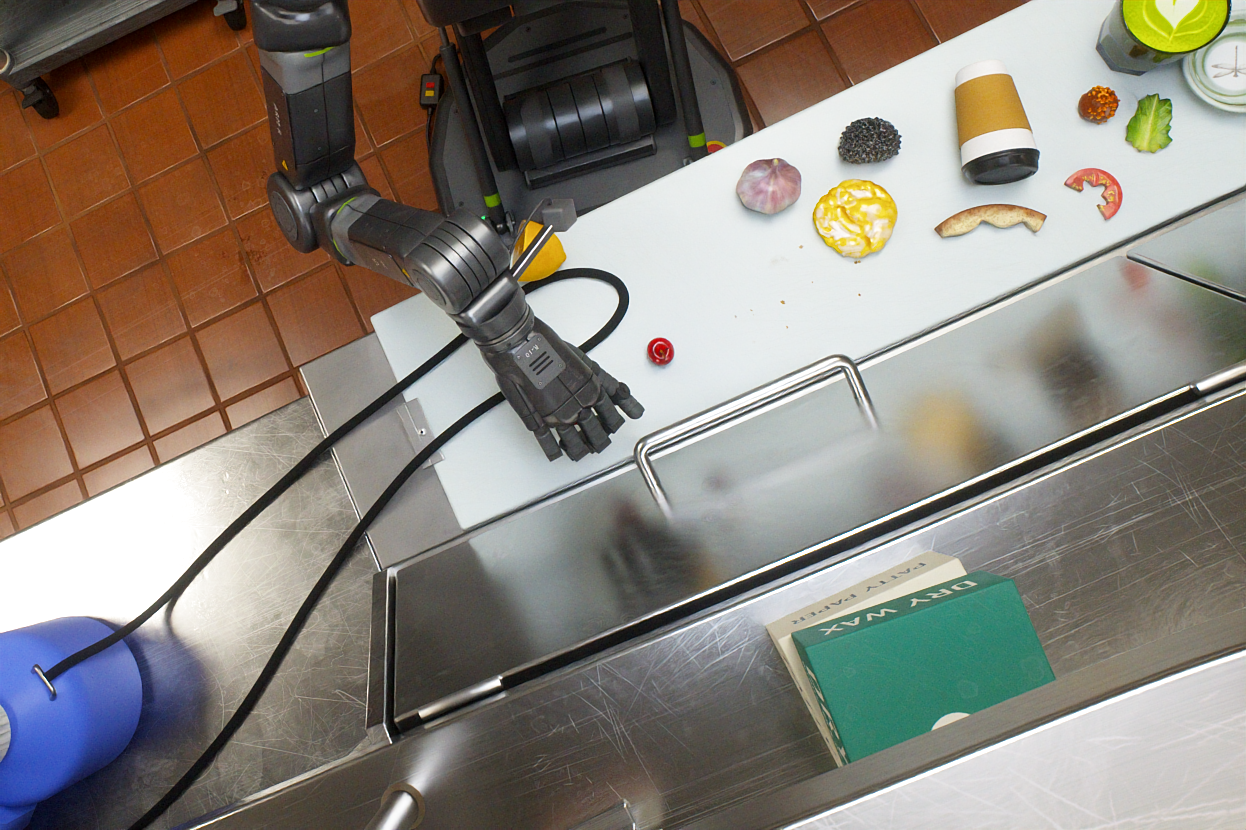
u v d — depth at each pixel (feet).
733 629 2.738
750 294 3.742
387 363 4.072
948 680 2.198
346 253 3.850
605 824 2.722
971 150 3.495
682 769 2.723
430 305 3.990
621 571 3.188
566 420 3.393
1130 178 3.518
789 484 3.186
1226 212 3.365
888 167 3.694
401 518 3.986
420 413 3.937
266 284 7.455
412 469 3.889
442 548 3.854
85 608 4.282
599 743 2.775
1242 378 2.709
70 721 3.687
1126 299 3.202
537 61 6.371
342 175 4.055
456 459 3.896
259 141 7.601
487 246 3.216
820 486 3.104
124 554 4.274
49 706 3.673
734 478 3.354
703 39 6.190
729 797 2.690
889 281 3.647
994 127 3.447
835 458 3.194
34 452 7.684
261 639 4.107
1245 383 2.601
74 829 4.177
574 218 3.389
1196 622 2.510
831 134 3.750
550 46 6.365
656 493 3.489
